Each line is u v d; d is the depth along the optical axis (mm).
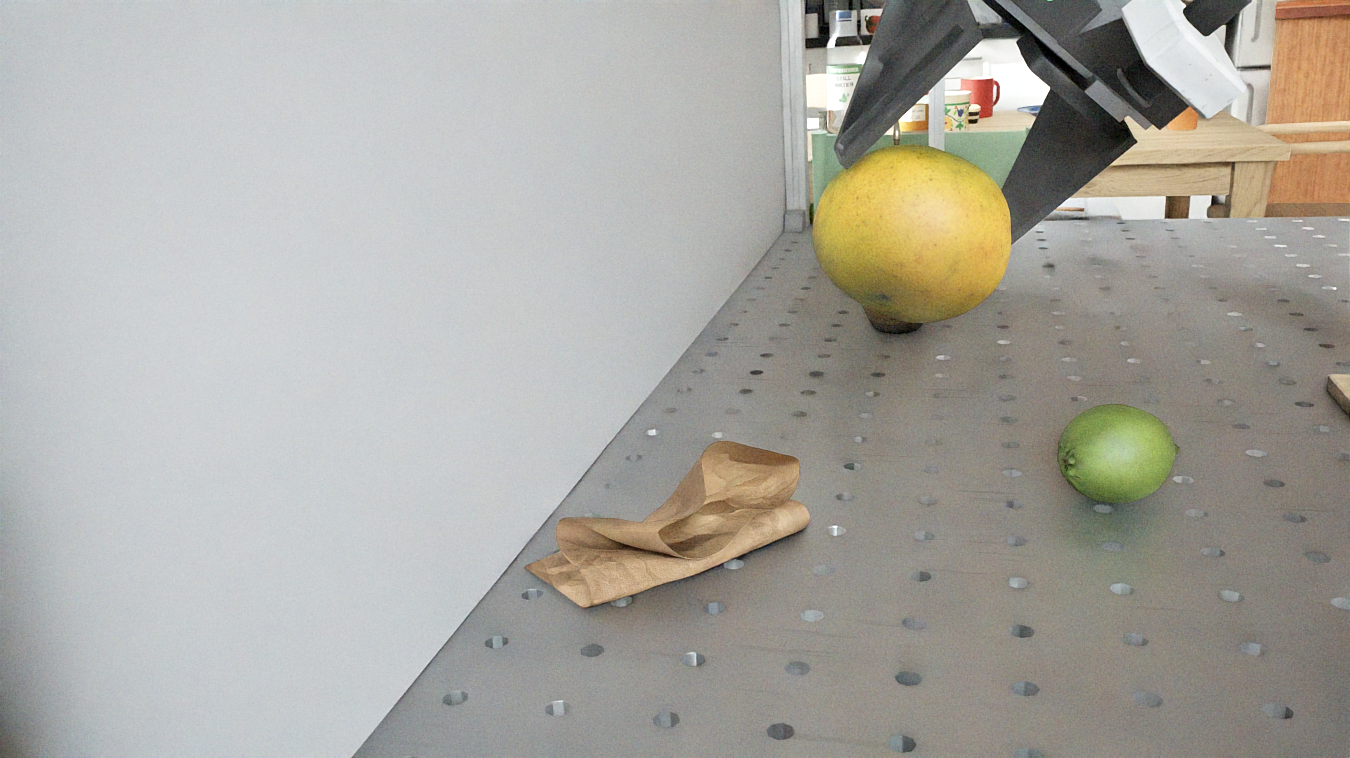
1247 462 748
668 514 689
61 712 343
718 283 1203
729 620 598
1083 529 672
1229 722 490
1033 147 496
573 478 779
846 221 447
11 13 320
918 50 448
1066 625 572
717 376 994
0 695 321
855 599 611
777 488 708
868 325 1118
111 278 359
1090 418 689
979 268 444
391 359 533
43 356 334
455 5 590
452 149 590
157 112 378
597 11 807
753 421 881
